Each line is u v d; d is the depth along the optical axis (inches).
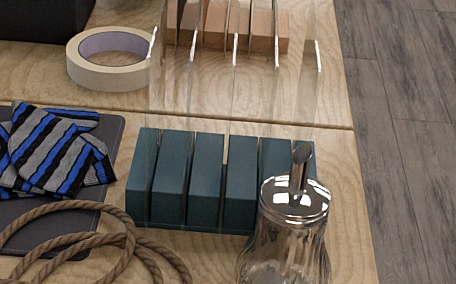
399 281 71.09
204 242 24.62
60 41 34.34
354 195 27.10
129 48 34.31
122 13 37.54
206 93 32.01
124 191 26.44
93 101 30.94
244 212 24.39
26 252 23.54
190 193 24.13
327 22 38.23
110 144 28.41
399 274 71.84
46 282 22.76
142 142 26.19
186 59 34.24
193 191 24.22
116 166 27.56
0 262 23.30
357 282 23.61
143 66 31.61
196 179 24.73
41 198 25.66
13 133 27.62
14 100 29.04
